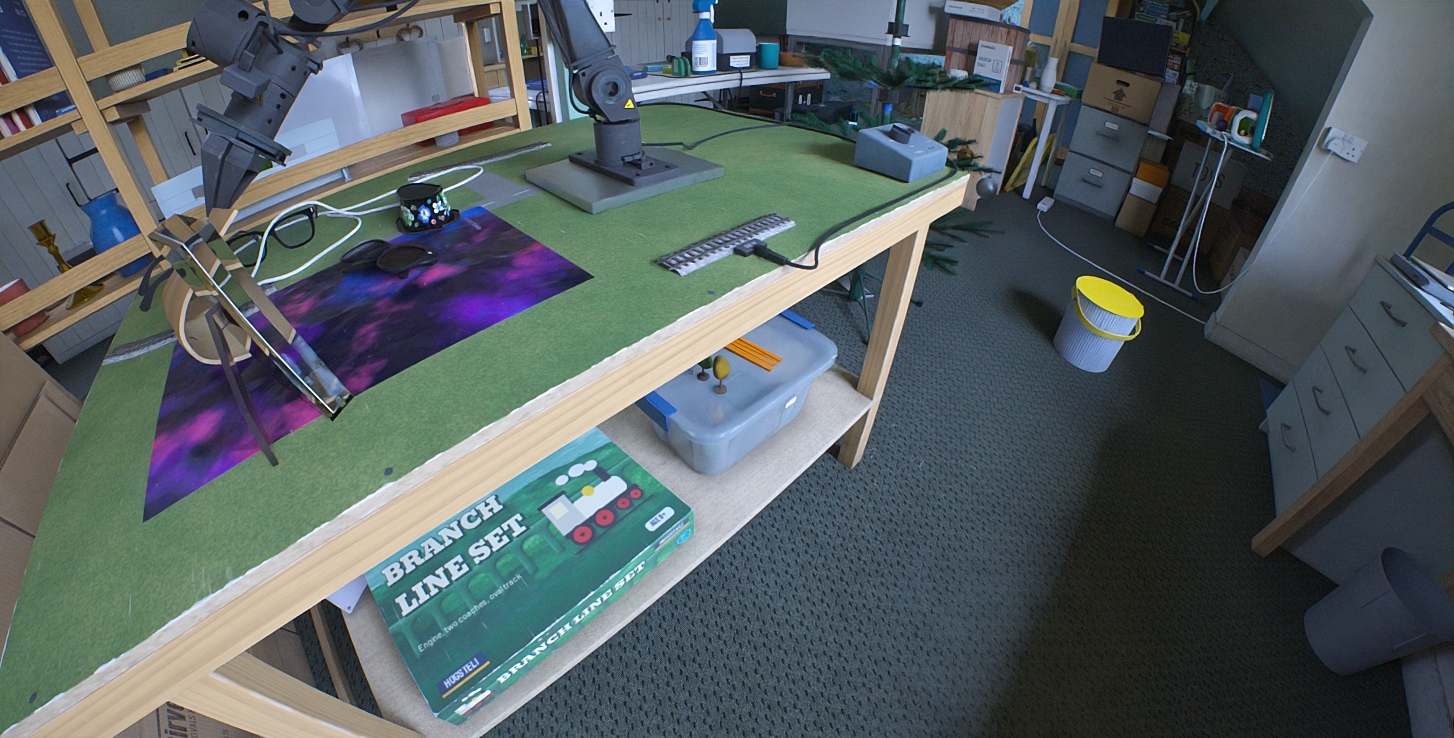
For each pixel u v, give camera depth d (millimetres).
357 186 721
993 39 2102
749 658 819
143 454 249
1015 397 1348
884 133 666
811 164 697
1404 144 752
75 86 364
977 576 924
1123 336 1304
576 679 778
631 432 930
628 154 603
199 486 234
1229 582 818
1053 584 891
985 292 1818
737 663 812
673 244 476
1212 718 603
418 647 527
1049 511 1036
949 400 1339
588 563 642
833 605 896
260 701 252
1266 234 1287
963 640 821
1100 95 2285
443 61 1530
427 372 328
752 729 719
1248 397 1335
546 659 599
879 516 1053
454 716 494
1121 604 831
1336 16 861
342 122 1268
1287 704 572
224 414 287
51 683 119
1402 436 516
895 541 1002
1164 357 1517
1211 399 1330
